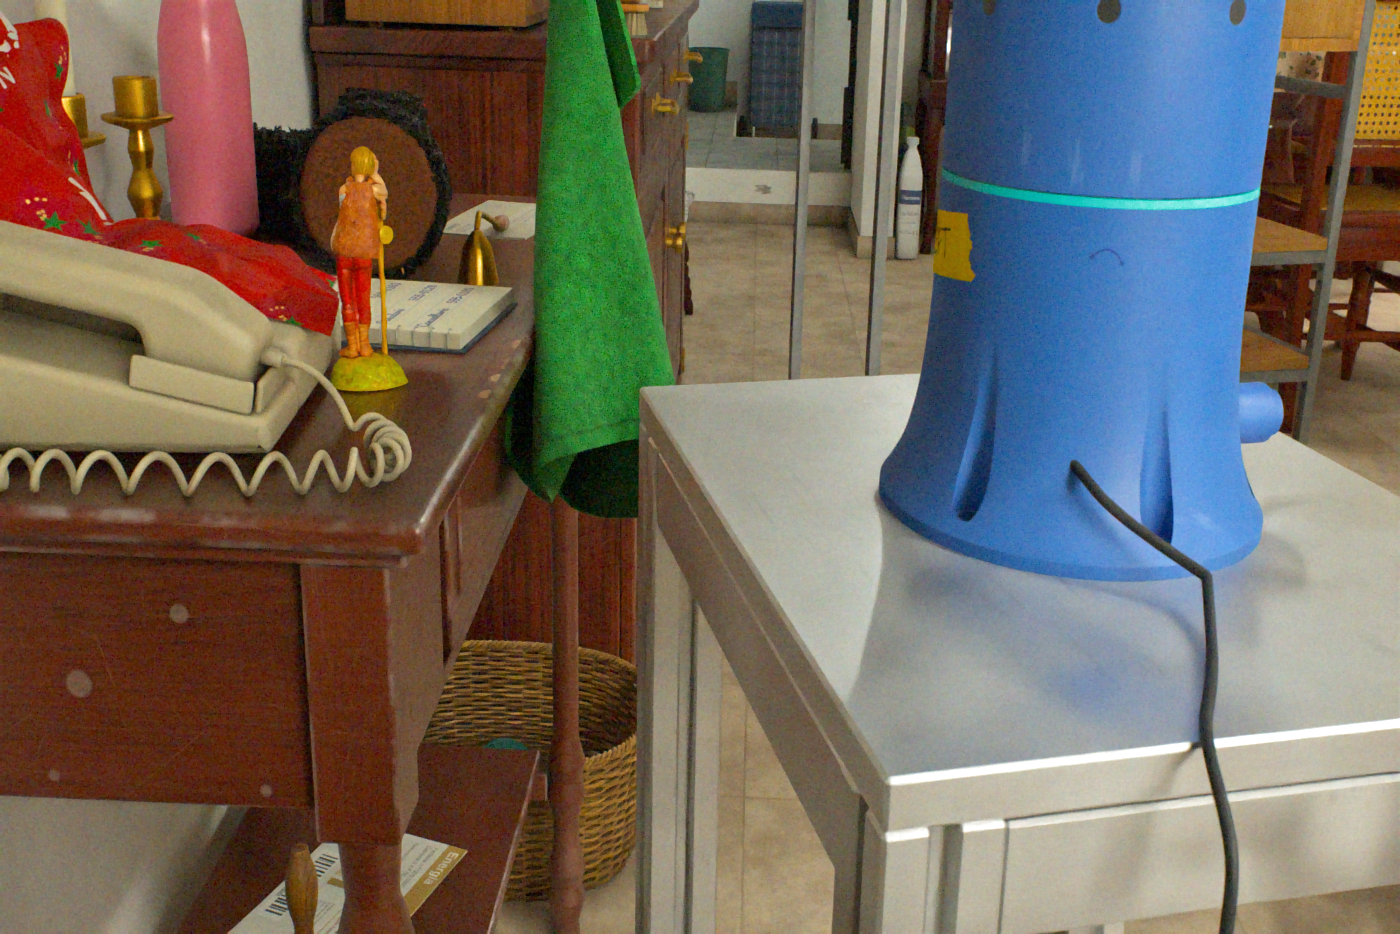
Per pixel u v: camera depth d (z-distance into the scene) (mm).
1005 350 542
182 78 1157
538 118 1791
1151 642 488
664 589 736
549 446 941
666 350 981
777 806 1914
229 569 694
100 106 1247
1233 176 521
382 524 654
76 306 695
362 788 712
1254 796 441
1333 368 3972
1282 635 496
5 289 691
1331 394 3742
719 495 604
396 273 1045
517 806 1488
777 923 1688
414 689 741
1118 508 521
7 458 662
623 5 1769
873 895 419
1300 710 448
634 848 1818
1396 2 3198
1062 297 526
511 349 922
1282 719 442
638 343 969
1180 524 540
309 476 669
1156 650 482
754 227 5650
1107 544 534
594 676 1914
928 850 414
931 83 5079
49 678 715
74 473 676
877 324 2727
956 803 412
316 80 1848
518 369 903
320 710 701
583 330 954
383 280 835
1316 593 529
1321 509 607
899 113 5029
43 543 675
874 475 631
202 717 718
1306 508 608
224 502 668
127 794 732
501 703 1943
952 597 517
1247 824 443
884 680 458
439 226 1042
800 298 3183
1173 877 442
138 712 719
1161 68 498
